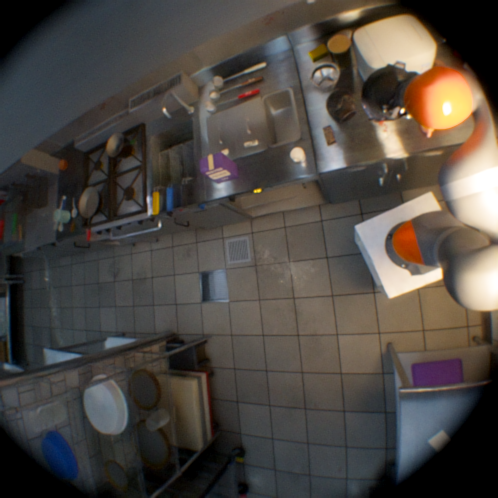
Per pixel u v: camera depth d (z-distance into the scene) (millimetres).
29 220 2342
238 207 1858
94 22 150
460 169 436
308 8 1108
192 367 2179
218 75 1515
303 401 1968
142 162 1727
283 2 151
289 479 1928
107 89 216
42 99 212
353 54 1185
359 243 1793
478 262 446
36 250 2580
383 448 1665
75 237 2282
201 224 2140
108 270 3095
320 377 1935
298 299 2074
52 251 2730
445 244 609
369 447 1708
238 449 2122
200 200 1502
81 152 2102
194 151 1559
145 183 1717
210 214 1854
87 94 217
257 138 1370
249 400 2164
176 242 2675
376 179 1402
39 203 2254
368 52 966
